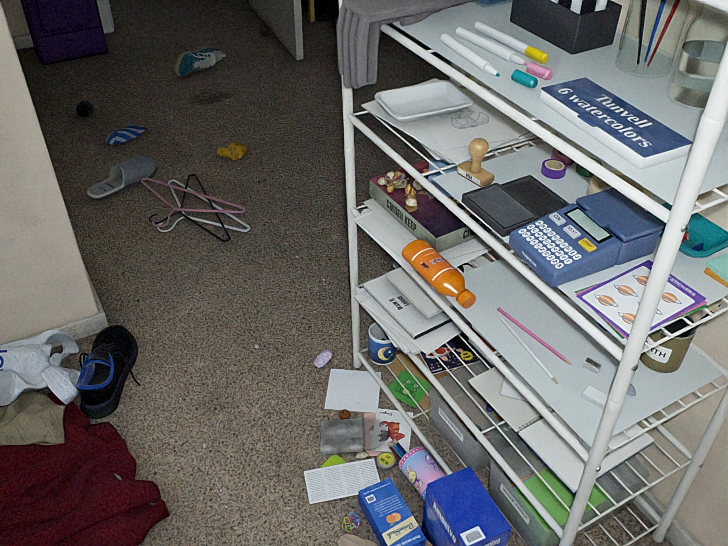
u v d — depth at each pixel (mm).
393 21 1132
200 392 1791
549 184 1188
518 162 1240
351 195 1494
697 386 1150
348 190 1487
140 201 2423
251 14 3742
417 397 1783
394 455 1655
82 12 3152
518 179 1184
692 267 1027
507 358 1190
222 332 1953
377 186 1493
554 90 920
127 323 1974
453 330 1549
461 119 1340
